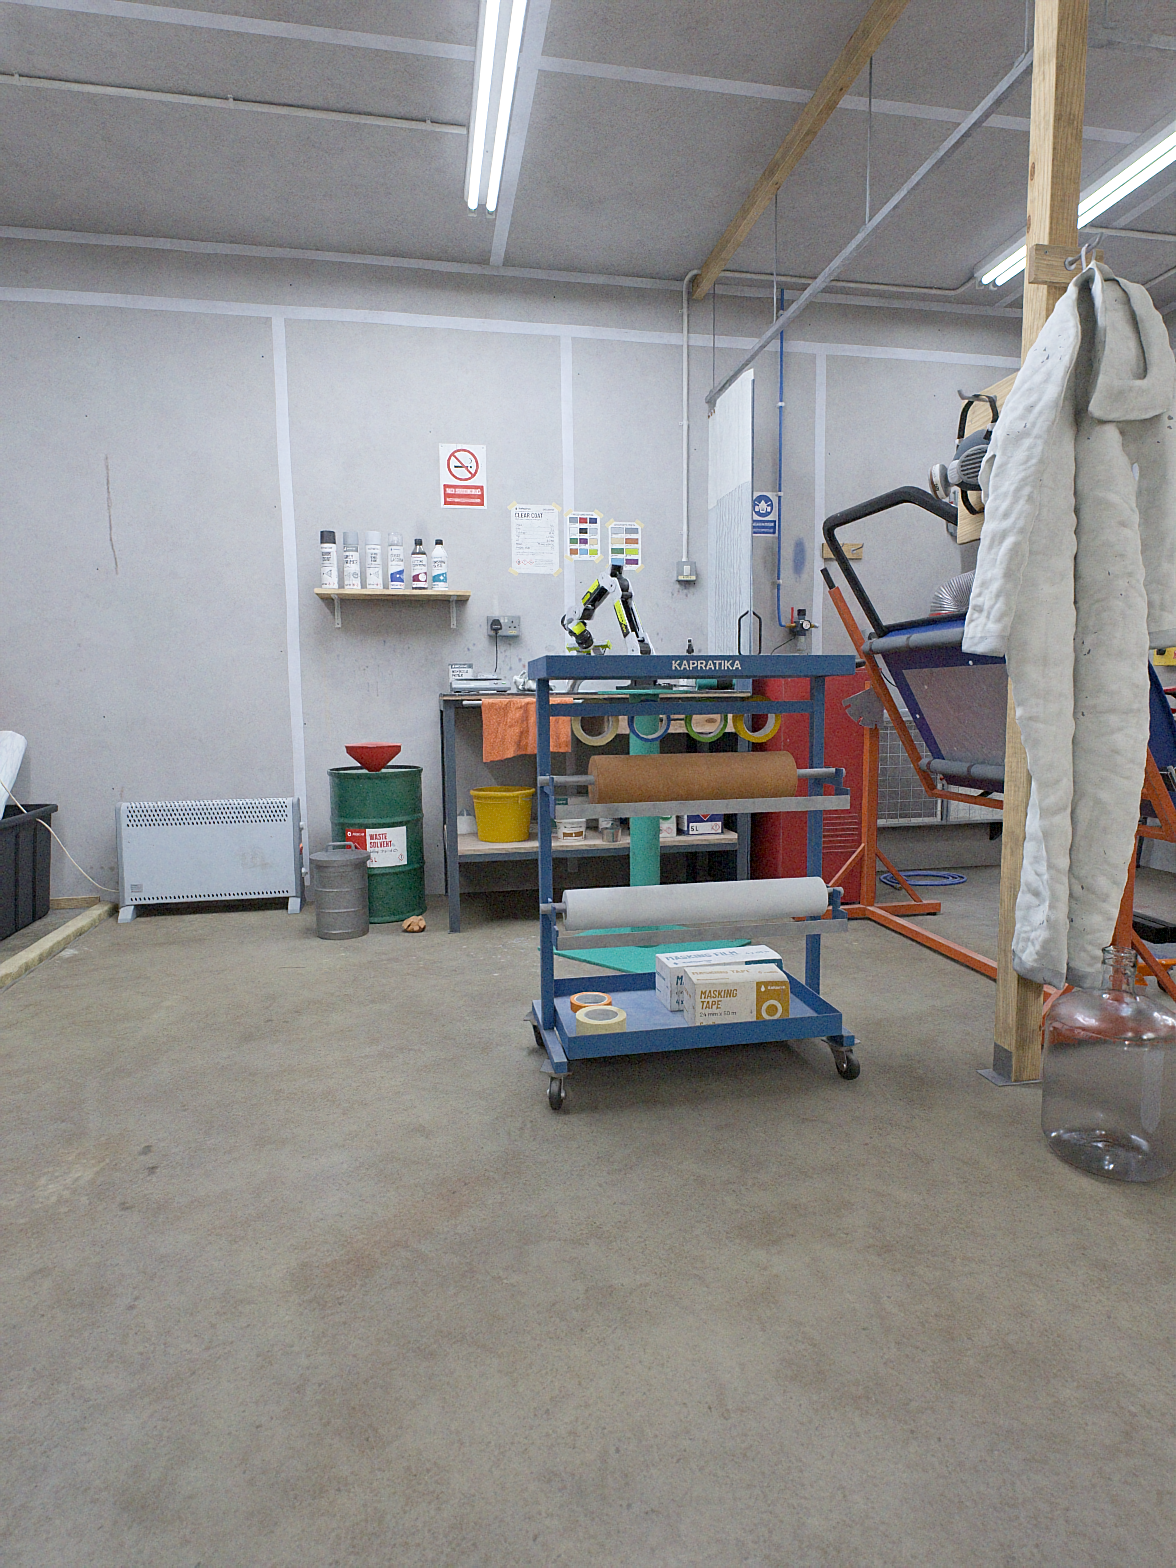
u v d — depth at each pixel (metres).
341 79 2.554
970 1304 1.235
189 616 3.572
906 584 4.162
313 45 2.421
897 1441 1.010
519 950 2.998
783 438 3.974
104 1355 1.157
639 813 1.813
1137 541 1.675
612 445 3.830
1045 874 1.778
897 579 4.150
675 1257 1.346
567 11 2.311
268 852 3.568
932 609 4.058
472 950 3.004
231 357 3.505
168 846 3.494
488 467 3.739
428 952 2.986
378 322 3.595
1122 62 2.521
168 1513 0.930
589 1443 1.012
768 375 3.931
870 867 3.333
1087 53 2.483
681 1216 1.452
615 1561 0.873
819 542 4.056
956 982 2.615
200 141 2.829
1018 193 3.175
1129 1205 1.469
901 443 4.085
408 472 3.678
